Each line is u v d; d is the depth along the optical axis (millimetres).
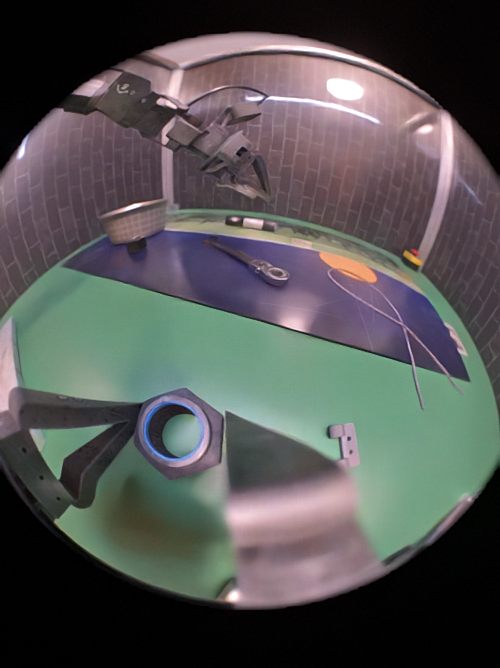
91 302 158
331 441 82
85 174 219
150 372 109
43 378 72
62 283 194
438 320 196
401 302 214
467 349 143
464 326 212
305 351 135
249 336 143
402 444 68
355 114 180
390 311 188
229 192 617
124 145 274
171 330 140
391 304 197
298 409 99
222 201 656
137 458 63
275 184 542
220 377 113
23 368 63
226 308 161
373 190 404
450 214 210
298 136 357
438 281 359
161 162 507
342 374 120
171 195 666
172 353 123
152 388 100
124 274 203
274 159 462
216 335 141
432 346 142
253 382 113
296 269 237
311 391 109
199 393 103
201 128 388
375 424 86
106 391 89
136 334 132
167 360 118
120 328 135
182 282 190
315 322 157
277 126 342
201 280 195
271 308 166
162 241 306
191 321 150
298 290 195
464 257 195
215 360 123
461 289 230
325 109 215
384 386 109
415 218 378
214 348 131
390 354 131
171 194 662
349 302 189
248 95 231
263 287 192
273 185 548
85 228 348
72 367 93
